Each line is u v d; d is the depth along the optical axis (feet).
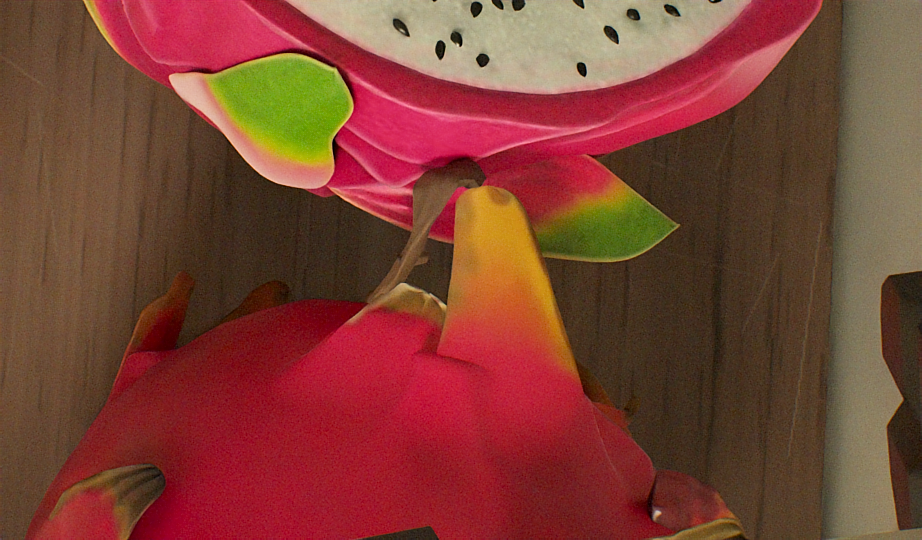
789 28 0.923
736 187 1.160
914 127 1.209
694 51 0.900
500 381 0.844
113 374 1.046
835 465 1.253
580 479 0.845
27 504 1.029
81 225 1.047
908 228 1.205
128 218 1.055
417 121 0.846
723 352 1.150
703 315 1.148
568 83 0.870
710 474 1.142
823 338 1.171
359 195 0.905
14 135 1.040
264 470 0.820
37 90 1.045
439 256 1.104
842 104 1.283
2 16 1.043
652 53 0.892
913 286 0.427
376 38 0.851
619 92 0.874
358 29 0.850
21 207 1.039
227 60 0.867
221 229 1.069
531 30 0.877
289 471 0.818
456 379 0.836
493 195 0.859
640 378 1.134
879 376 1.219
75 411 1.039
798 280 1.168
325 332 0.875
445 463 0.822
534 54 0.871
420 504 0.809
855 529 1.227
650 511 0.862
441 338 0.841
